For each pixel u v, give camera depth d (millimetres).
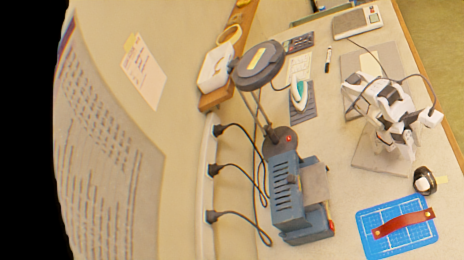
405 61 993
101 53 146
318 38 1080
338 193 713
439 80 2179
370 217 677
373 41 1058
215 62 576
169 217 296
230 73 497
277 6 1369
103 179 140
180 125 404
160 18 333
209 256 360
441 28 2547
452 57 2326
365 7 1200
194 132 458
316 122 840
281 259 591
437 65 2270
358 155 763
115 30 180
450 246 648
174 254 273
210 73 550
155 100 320
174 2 385
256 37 971
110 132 175
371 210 688
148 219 233
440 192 728
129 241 166
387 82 580
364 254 625
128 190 200
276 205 583
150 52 304
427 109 584
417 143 680
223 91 517
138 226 201
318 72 965
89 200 92
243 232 560
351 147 794
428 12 2696
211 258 364
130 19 224
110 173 161
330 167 755
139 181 235
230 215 527
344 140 807
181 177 372
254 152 762
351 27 1060
